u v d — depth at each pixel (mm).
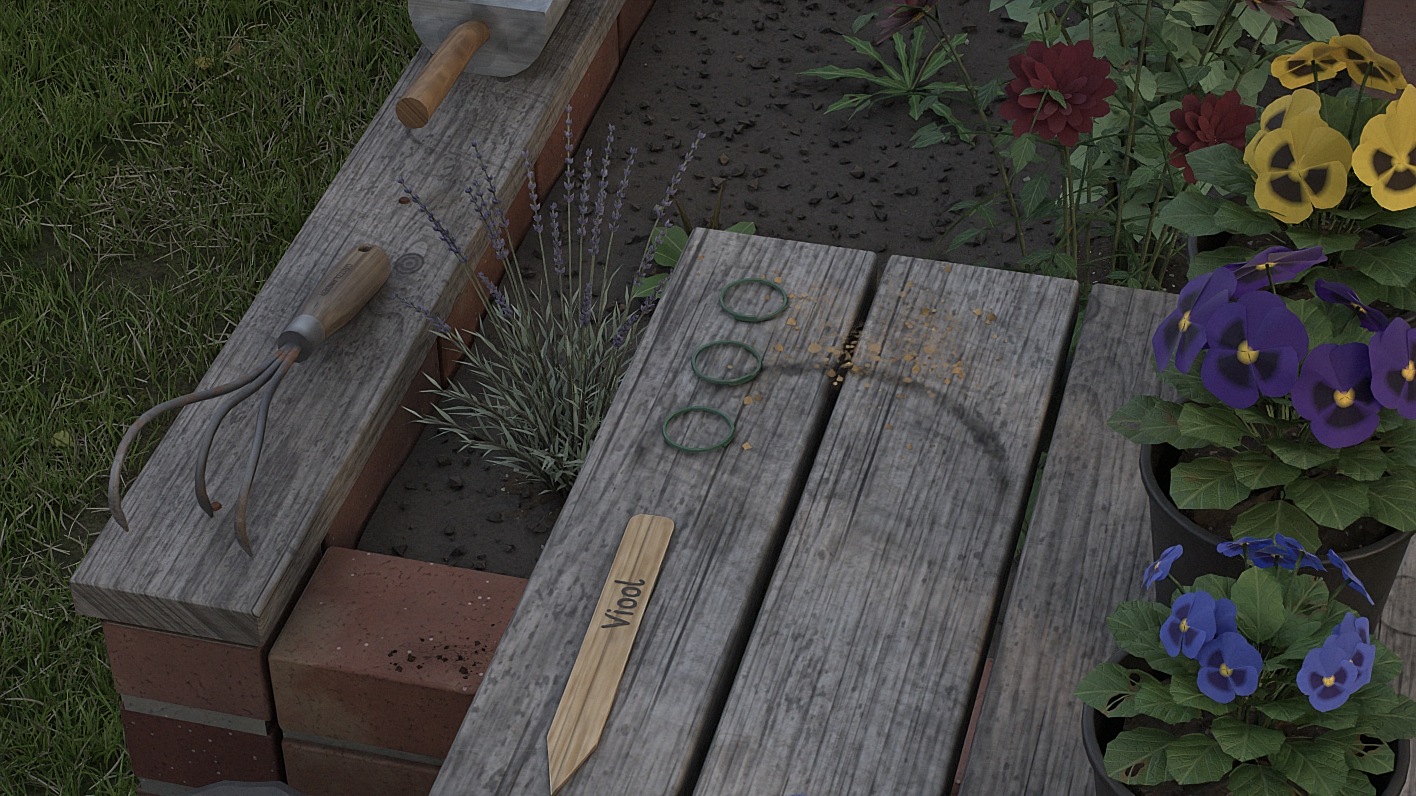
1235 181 1026
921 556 1041
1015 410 1109
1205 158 1048
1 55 2818
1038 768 954
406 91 1854
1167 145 1432
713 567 1038
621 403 1117
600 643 1004
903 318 1158
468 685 1537
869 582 1030
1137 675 883
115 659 1601
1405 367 886
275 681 1570
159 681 1603
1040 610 1017
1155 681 843
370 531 1693
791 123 2050
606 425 1106
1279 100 1012
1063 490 1070
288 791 1496
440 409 1794
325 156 2663
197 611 1551
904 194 1970
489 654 1556
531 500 1715
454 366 1837
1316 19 1725
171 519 1603
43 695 2113
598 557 1044
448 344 1817
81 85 2819
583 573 1037
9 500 2276
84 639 2140
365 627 1575
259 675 1577
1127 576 1031
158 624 1566
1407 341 889
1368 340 913
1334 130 983
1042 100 1366
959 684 987
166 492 1622
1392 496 913
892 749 963
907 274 1183
